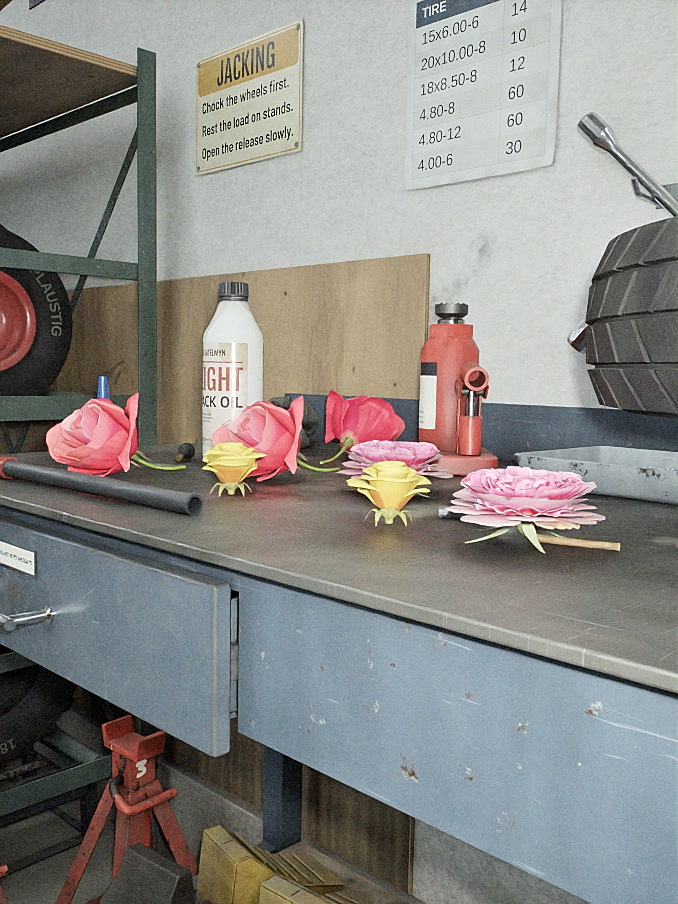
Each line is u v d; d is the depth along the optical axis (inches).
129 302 67.42
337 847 54.13
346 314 51.10
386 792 17.85
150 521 23.70
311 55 52.44
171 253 63.74
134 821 54.40
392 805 17.75
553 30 40.87
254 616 20.56
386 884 51.48
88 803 69.55
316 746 19.28
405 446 29.04
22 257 54.52
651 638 14.02
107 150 69.08
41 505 26.03
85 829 69.81
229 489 28.74
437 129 45.91
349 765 18.58
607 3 39.09
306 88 52.90
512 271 43.36
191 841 64.43
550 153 41.25
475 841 16.30
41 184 77.02
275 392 55.94
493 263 44.13
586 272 40.54
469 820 16.37
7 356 58.52
